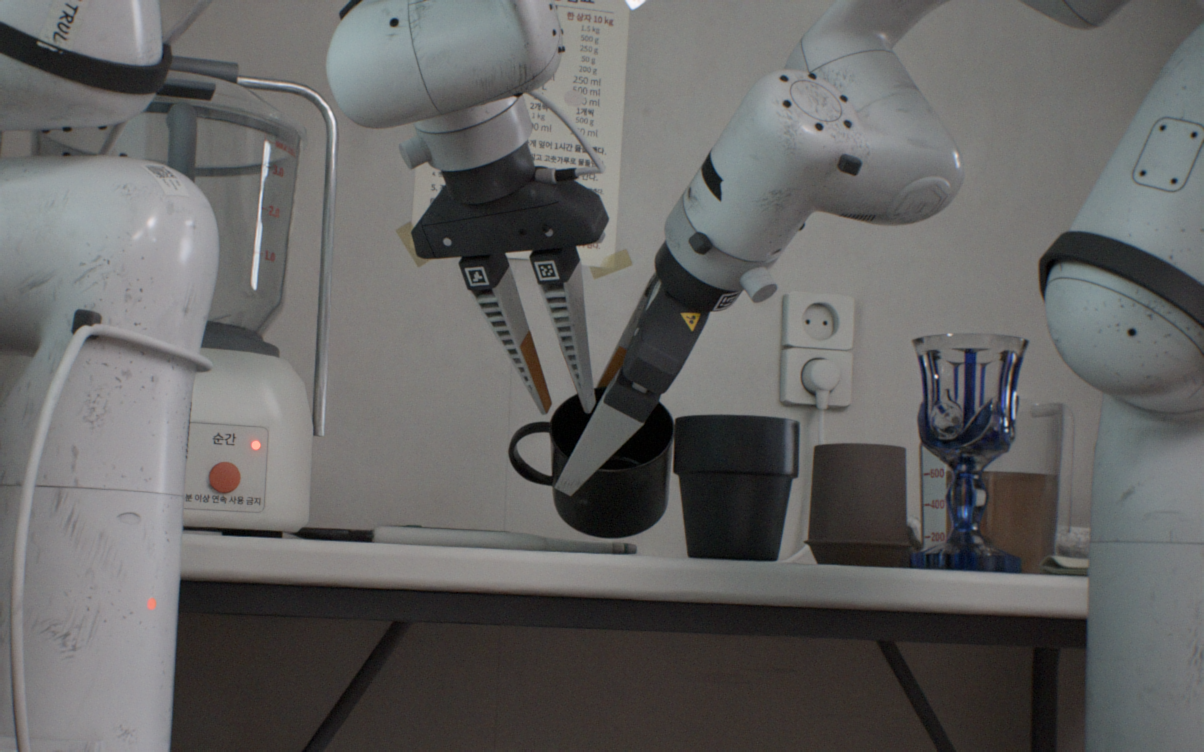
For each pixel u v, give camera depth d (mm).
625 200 1735
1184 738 812
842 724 1740
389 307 1684
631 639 1706
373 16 1015
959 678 1765
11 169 788
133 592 766
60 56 735
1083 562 1235
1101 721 846
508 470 1695
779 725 1728
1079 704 1787
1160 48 1854
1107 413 887
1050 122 1825
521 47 989
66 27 732
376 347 1680
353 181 1686
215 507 1189
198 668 1629
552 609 1145
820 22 1084
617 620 1152
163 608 782
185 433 801
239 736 1631
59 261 763
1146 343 771
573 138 1728
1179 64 779
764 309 1754
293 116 1680
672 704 1709
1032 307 1807
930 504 1330
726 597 1090
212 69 1312
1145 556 829
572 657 1694
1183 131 769
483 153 1116
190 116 1163
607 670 1700
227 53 1672
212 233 803
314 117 1684
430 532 1316
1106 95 1839
